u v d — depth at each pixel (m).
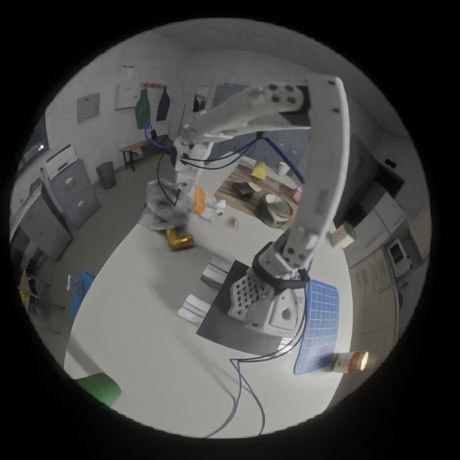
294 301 0.100
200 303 0.149
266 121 0.080
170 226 0.231
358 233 0.990
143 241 0.226
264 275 0.117
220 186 0.415
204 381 0.083
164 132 2.047
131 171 1.647
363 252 0.812
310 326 0.165
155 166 1.861
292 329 0.079
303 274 0.115
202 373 0.095
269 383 0.078
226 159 0.626
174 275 0.202
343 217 2.913
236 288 0.152
